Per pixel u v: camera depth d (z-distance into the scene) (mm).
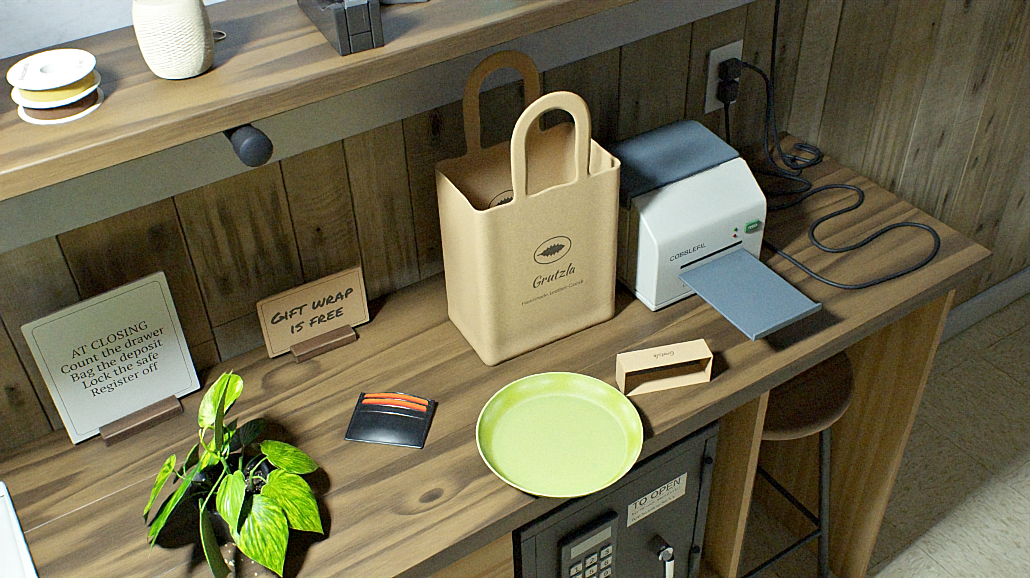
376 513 1207
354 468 1262
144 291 1239
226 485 1115
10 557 1155
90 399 1275
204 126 958
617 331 1443
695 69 1638
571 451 1266
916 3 1873
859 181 1717
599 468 1244
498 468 1242
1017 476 2361
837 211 1641
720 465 1617
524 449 1270
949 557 2196
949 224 2407
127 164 1168
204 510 1112
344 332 1434
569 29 1424
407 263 1518
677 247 1413
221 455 1120
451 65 1345
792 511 2220
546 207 1277
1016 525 2255
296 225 1369
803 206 1665
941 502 2309
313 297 1389
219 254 1326
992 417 2504
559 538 1417
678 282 1458
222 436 1104
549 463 1252
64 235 1194
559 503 1250
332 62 1018
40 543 1187
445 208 1328
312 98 1006
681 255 1427
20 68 948
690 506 1584
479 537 1192
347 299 1421
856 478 1988
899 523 2268
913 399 1771
